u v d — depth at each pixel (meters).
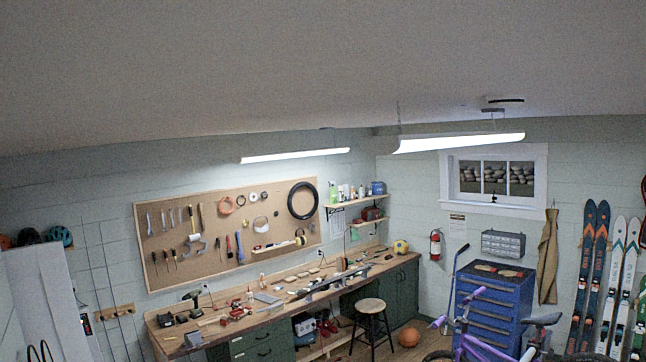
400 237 4.454
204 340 2.534
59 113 0.694
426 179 4.045
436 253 3.929
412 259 4.102
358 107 1.438
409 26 0.373
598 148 2.567
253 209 3.465
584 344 2.644
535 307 3.174
